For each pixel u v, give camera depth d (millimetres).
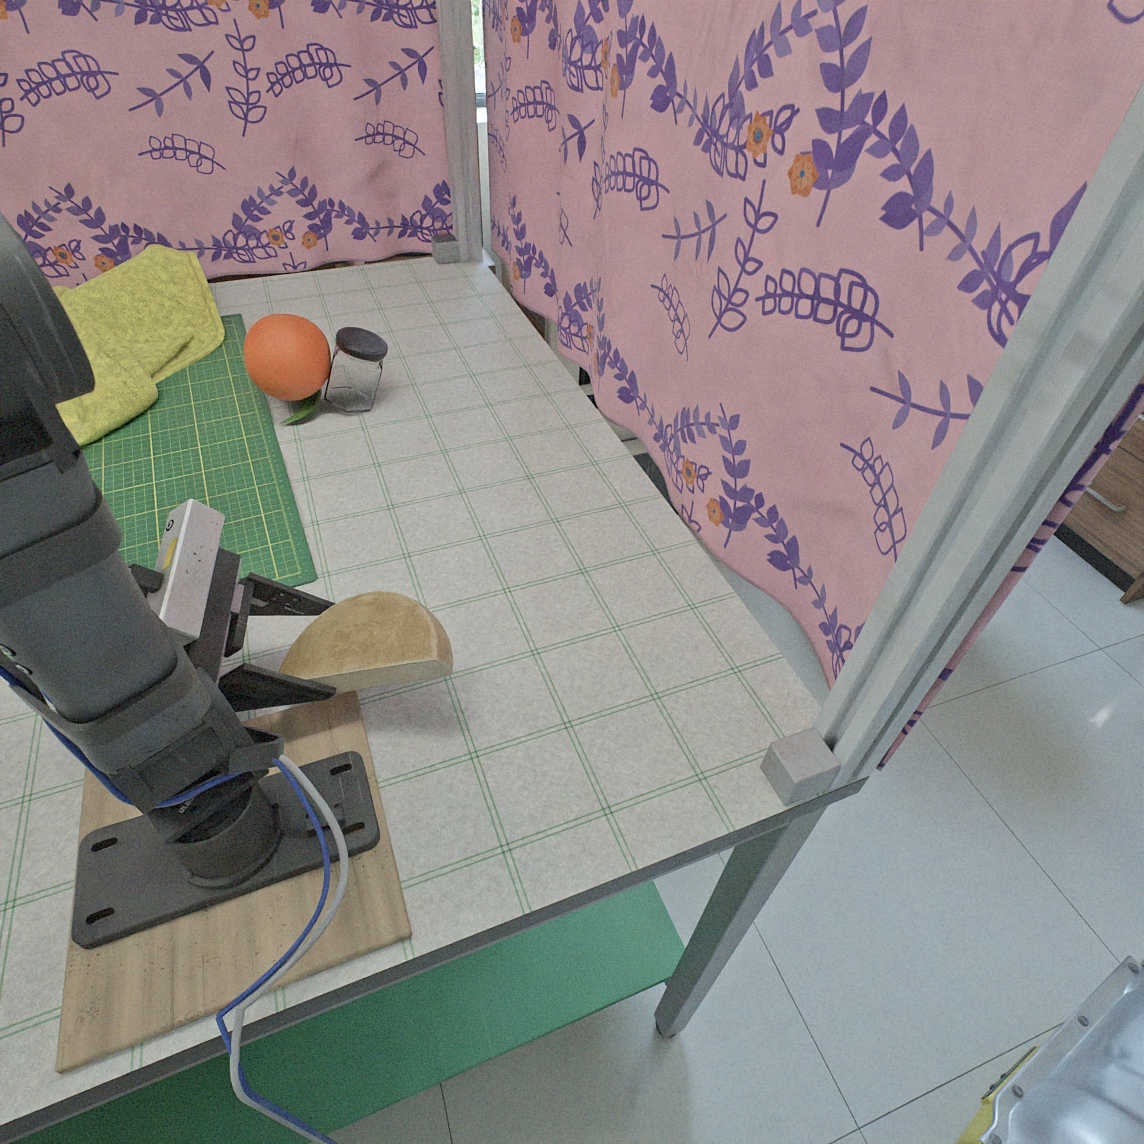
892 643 440
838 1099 1113
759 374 574
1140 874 1389
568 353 971
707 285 605
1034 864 1394
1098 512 1909
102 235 1023
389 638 506
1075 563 2028
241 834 430
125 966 422
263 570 668
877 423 493
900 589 410
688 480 716
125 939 433
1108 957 1278
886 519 490
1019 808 1478
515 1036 961
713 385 632
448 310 1074
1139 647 1809
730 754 551
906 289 441
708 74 549
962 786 1510
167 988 415
